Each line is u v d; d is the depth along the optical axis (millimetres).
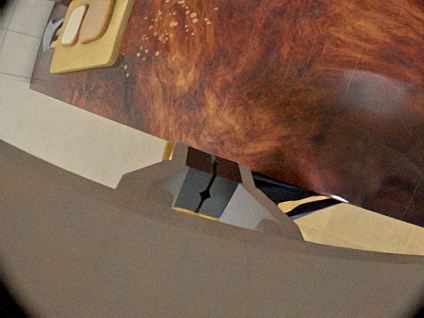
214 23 230
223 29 224
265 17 200
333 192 166
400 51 138
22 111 660
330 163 168
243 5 213
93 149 975
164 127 259
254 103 204
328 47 170
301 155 181
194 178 78
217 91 224
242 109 210
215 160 87
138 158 1216
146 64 283
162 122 261
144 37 290
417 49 130
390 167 144
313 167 175
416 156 133
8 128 625
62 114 808
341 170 164
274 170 192
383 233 827
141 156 1230
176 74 254
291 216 138
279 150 191
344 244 916
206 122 229
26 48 598
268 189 144
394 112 143
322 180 171
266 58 199
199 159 82
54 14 589
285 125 189
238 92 212
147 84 279
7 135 626
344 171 162
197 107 236
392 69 143
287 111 188
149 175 61
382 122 148
